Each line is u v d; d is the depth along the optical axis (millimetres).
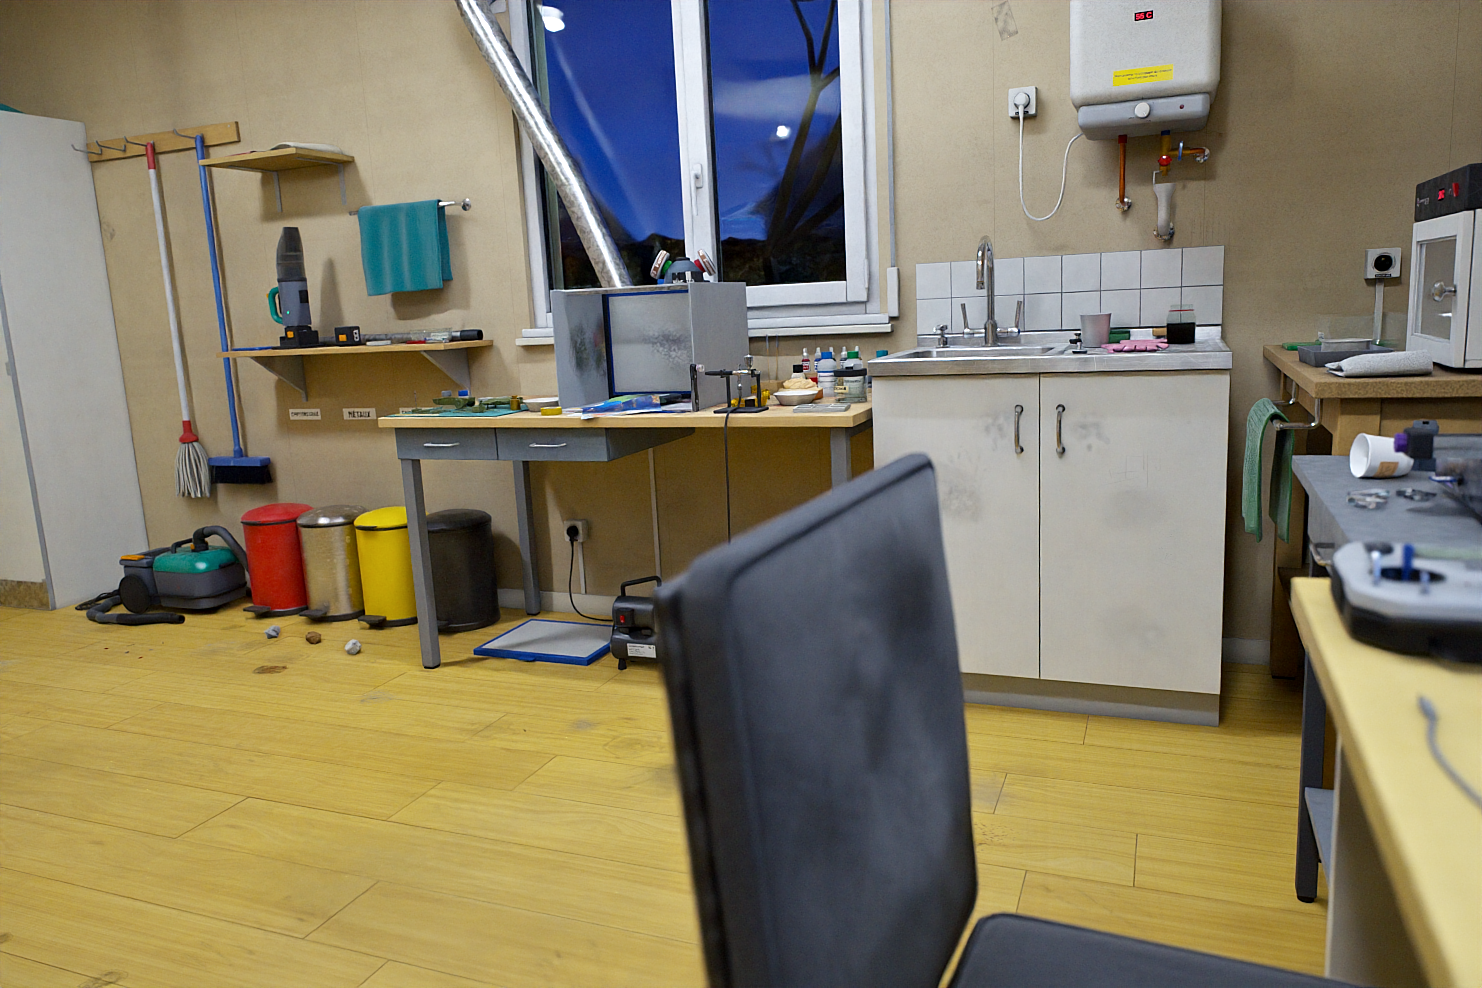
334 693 2964
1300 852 1734
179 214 3994
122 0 3911
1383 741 639
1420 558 868
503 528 3690
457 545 3431
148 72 3926
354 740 2624
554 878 1939
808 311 3158
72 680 3189
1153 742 2385
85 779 2473
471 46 3397
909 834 781
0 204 3801
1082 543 2432
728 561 573
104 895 1958
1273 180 2620
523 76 3224
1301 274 2633
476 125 3442
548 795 2273
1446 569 833
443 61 3446
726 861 583
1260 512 1934
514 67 3215
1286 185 2611
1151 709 2499
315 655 3315
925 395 2507
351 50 3572
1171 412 2310
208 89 3834
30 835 2209
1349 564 862
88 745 2677
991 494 2491
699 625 563
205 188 3863
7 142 3820
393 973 1681
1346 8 2500
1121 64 2438
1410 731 651
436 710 2797
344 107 3624
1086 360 2337
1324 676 782
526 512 3558
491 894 1897
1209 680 2380
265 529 3714
